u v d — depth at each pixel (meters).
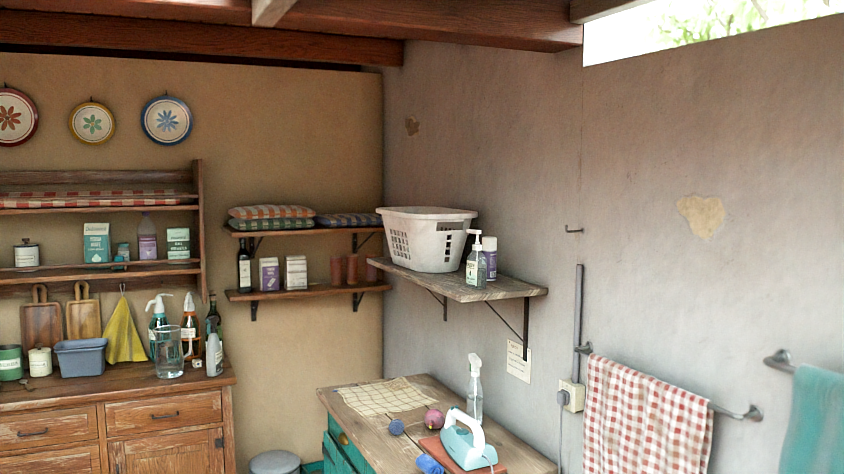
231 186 3.010
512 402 2.216
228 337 3.080
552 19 1.728
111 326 2.809
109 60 2.732
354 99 3.215
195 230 2.916
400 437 2.165
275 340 3.179
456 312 2.593
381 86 3.267
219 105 2.946
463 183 2.490
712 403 1.364
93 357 2.625
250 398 3.157
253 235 2.724
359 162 3.262
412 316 3.026
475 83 2.366
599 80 1.725
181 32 2.578
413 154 2.934
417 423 2.287
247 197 3.047
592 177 1.772
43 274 2.520
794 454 1.143
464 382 2.552
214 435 2.665
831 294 1.147
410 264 2.332
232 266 3.052
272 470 2.912
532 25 1.703
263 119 3.038
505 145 2.190
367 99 3.243
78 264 2.509
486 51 2.281
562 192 1.903
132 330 2.829
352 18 1.496
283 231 2.777
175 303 2.960
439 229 2.544
